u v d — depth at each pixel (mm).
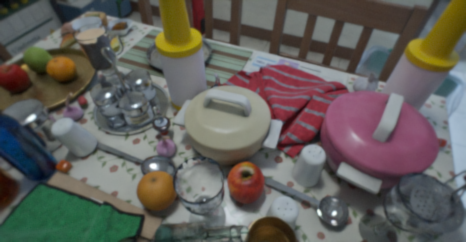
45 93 674
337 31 854
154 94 663
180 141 579
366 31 816
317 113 563
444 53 475
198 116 488
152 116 615
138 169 533
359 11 785
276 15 896
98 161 545
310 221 467
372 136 438
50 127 534
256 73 682
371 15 778
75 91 679
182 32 491
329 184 514
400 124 455
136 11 2505
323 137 500
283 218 391
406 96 547
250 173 460
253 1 1981
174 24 475
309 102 584
